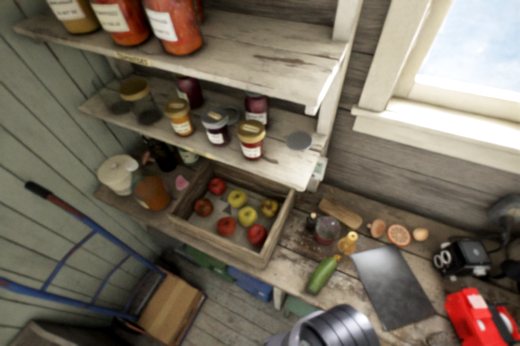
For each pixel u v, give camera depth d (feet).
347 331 1.172
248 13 2.222
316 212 3.197
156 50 1.841
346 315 1.249
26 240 3.068
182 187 3.526
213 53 1.769
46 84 2.737
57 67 2.779
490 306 2.214
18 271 3.100
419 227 3.003
